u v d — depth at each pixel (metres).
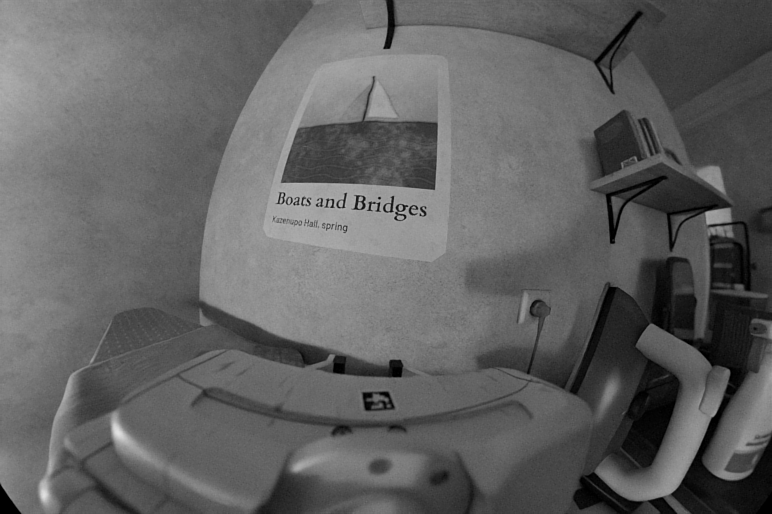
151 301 0.262
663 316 0.146
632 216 0.264
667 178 0.129
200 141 0.386
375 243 0.361
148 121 0.210
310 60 0.493
